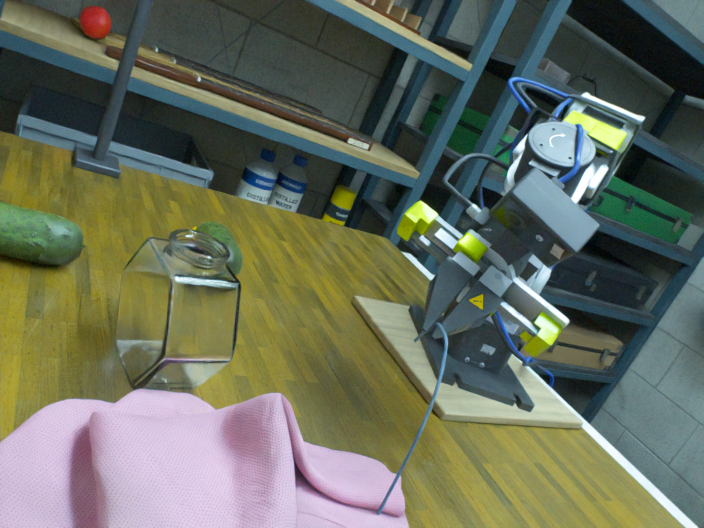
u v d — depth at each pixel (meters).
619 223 1.860
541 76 1.438
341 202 1.578
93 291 0.524
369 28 1.262
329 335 0.646
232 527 0.324
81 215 0.655
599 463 0.643
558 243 0.416
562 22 1.968
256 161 1.737
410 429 0.540
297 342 0.600
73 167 0.777
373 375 0.605
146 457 0.329
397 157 1.611
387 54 1.752
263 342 0.570
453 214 1.526
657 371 2.238
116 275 0.567
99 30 1.156
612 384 2.316
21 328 0.436
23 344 0.421
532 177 0.421
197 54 1.524
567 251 0.415
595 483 0.597
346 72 1.724
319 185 1.868
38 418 0.336
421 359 0.665
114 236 0.642
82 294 0.512
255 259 0.756
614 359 2.393
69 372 0.415
